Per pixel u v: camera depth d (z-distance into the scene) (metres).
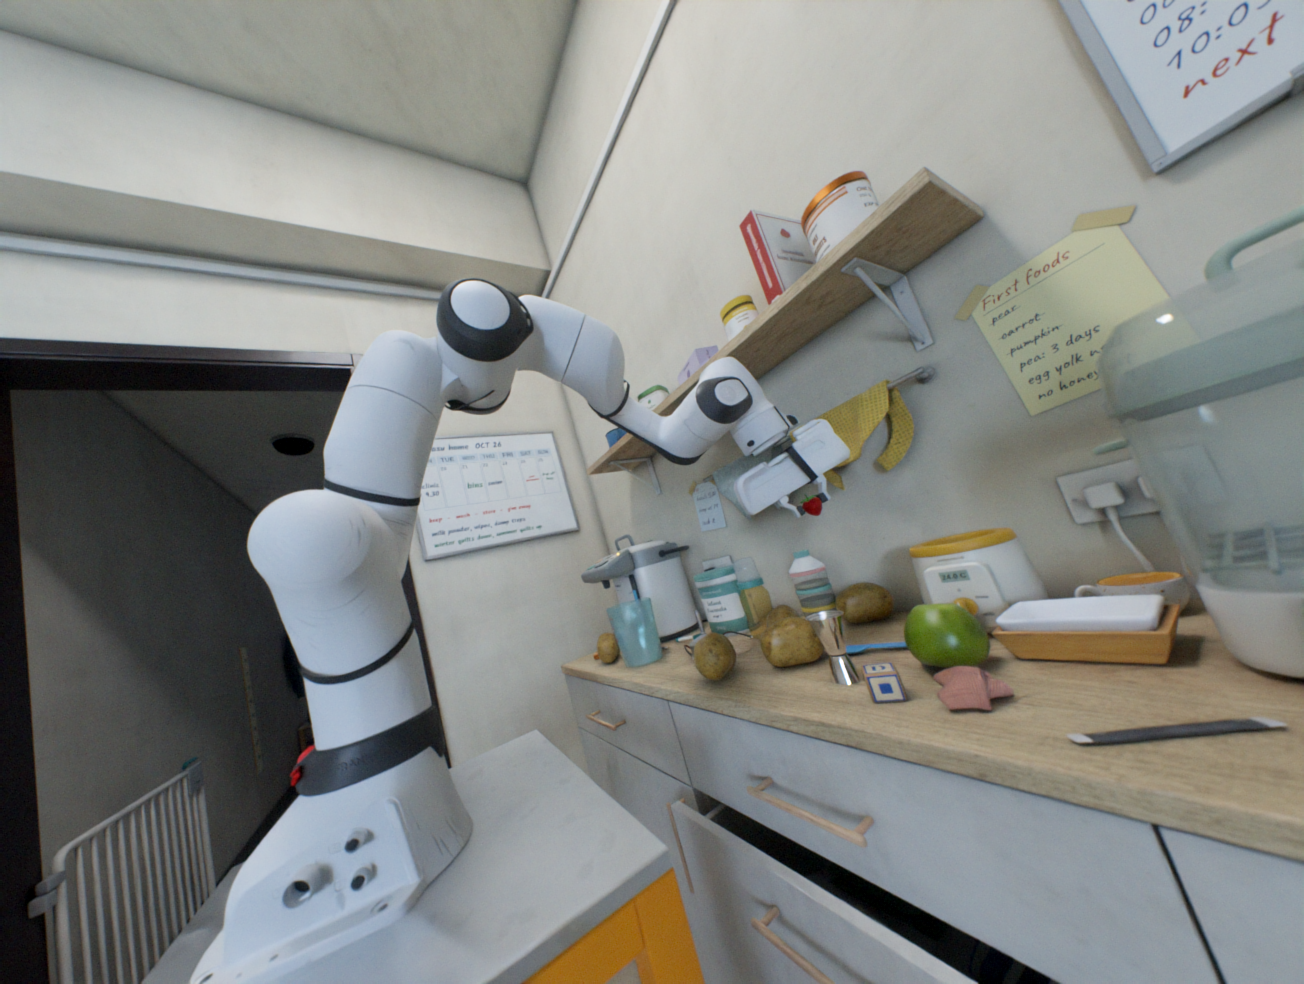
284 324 1.365
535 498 1.631
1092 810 0.270
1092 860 0.274
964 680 0.381
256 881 0.316
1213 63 0.412
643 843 0.324
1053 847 0.290
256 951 0.307
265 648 3.276
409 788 0.367
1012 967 0.495
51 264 1.122
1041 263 0.540
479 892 0.320
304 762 0.373
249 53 1.204
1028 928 0.311
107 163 1.080
